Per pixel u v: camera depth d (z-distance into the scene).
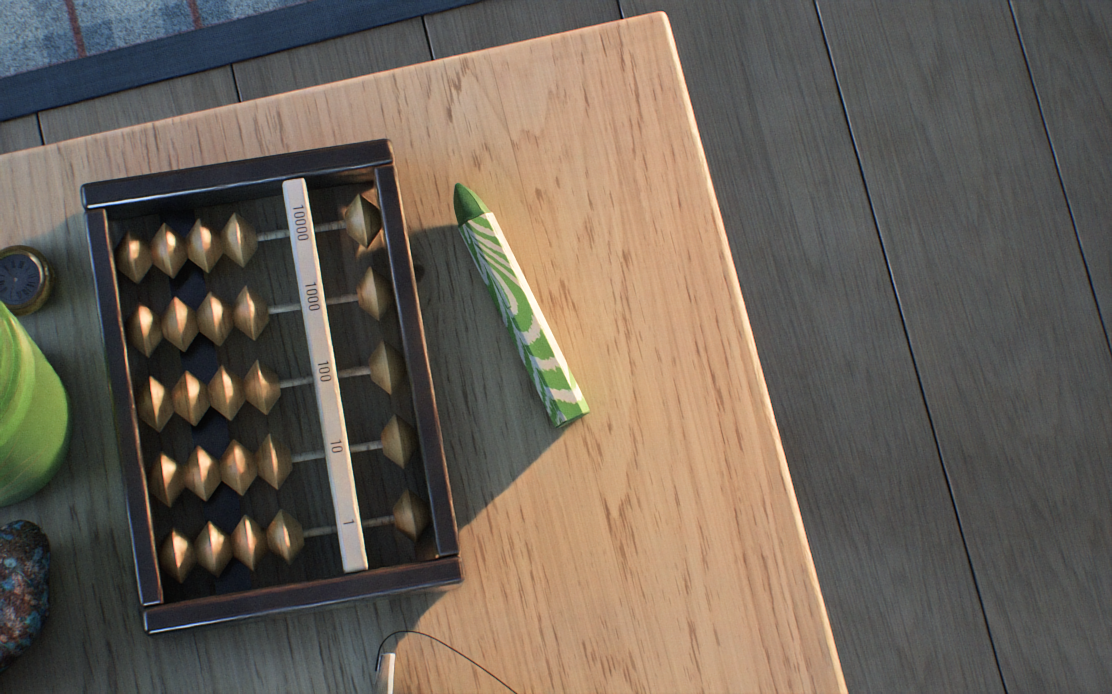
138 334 1.047
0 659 1.020
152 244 1.060
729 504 1.080
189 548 1.034
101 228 1.051
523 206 1.099
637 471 1.080
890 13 1.924
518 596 1.066
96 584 1.053
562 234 1.098
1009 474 1.860
